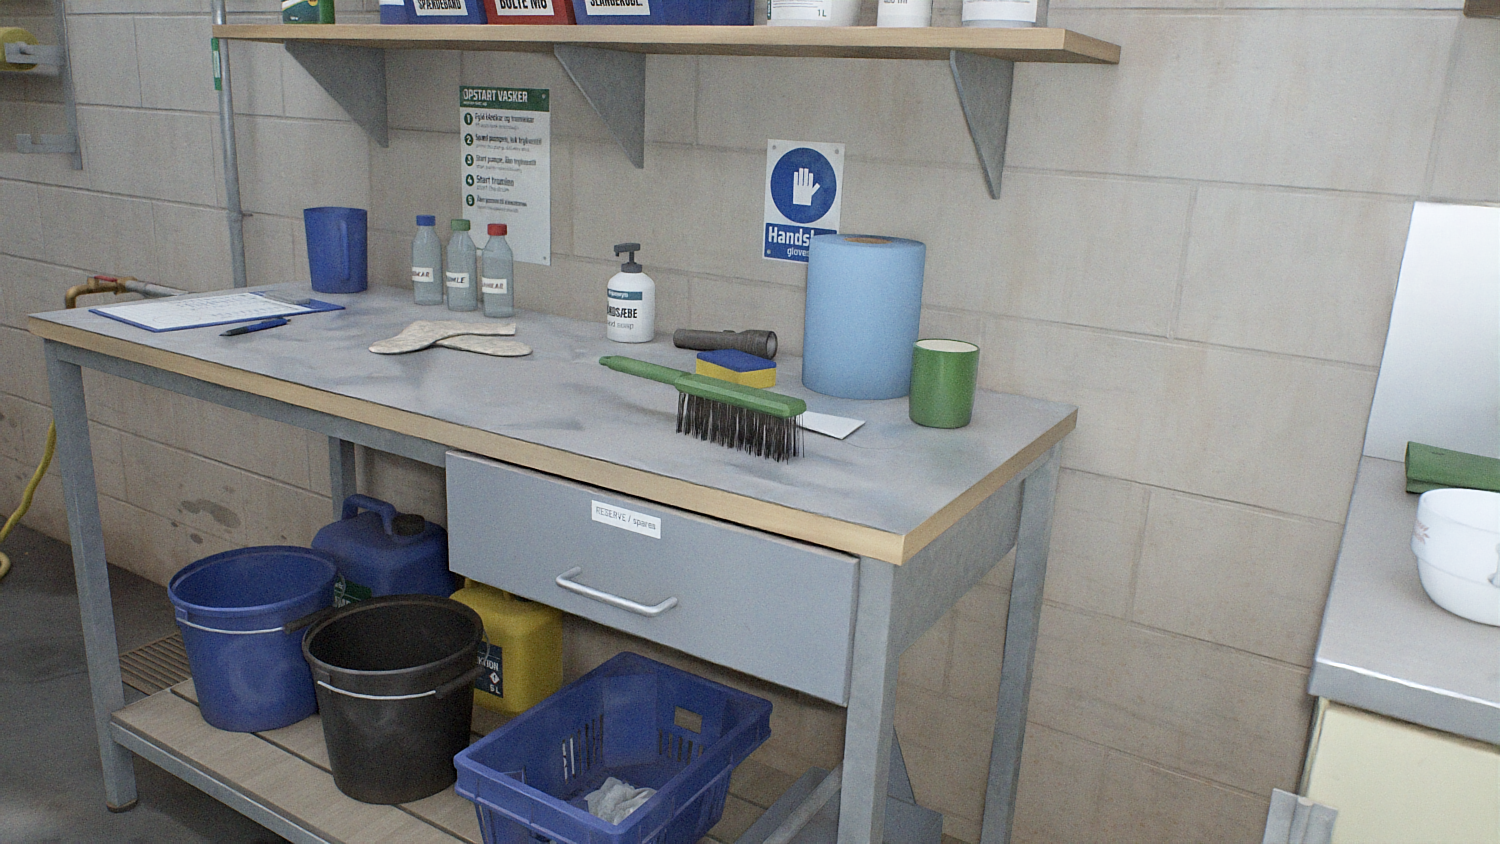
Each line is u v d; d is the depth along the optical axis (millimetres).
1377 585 920
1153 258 1396
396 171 2066
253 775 1744
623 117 1704
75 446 1764
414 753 1667
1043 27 1275
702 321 1778
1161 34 1335
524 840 1567
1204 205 1352
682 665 1960
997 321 1521
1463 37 1180
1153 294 1406
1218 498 1418
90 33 2480
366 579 1999
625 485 1143
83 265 2703
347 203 2155
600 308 1881
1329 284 1299
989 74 1365
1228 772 1489
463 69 1925
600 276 1866
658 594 1145
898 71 1517
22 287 2881
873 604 1031
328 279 1998
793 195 1638
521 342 1680
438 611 1844
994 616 1621
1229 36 1297
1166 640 1494
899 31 1246
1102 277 1434
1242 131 1312
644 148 1763
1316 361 1324
